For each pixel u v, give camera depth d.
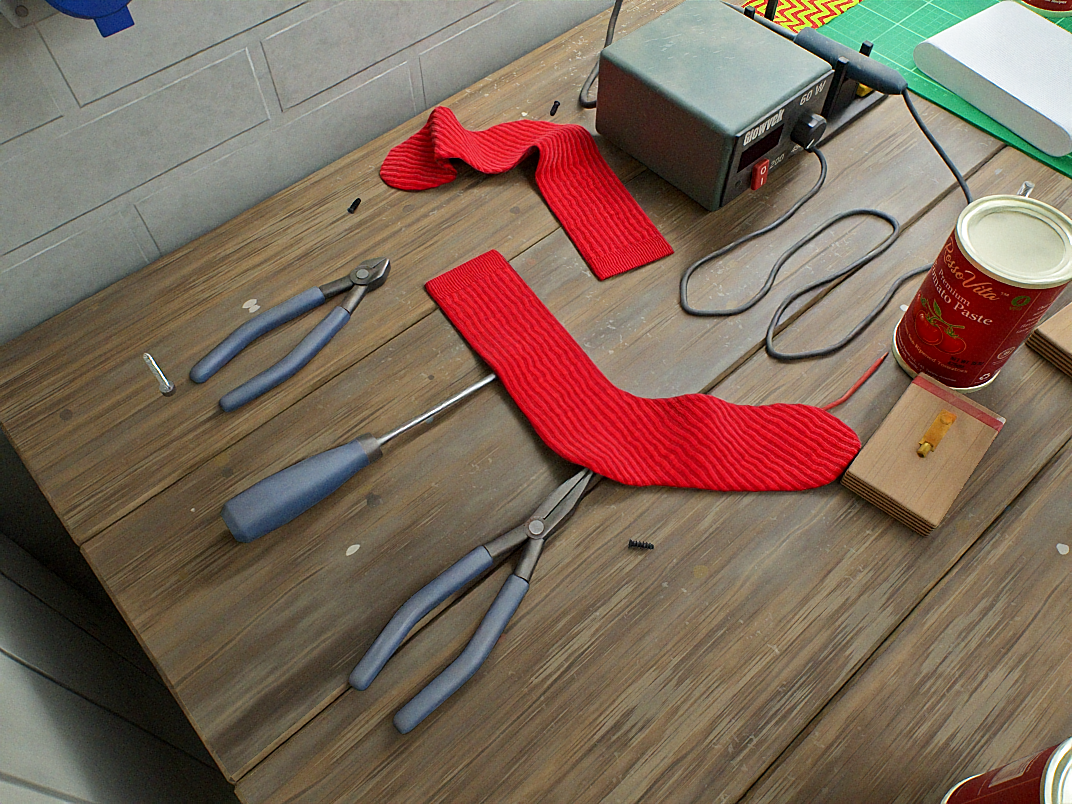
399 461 0.557
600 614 0.500
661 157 0.672
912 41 0.789
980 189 0.687
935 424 0.545
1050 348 0.586
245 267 0.652
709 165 0.635
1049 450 0.556
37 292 0.613
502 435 0.567
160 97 0.581
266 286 0.641
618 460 0.545
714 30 0.667
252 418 0.577
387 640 0.481
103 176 0.590
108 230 0.619
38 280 0.607
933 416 0.550
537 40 0.798
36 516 0.753
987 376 0.568
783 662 0.483
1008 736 0.460
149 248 0.653
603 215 0.672
